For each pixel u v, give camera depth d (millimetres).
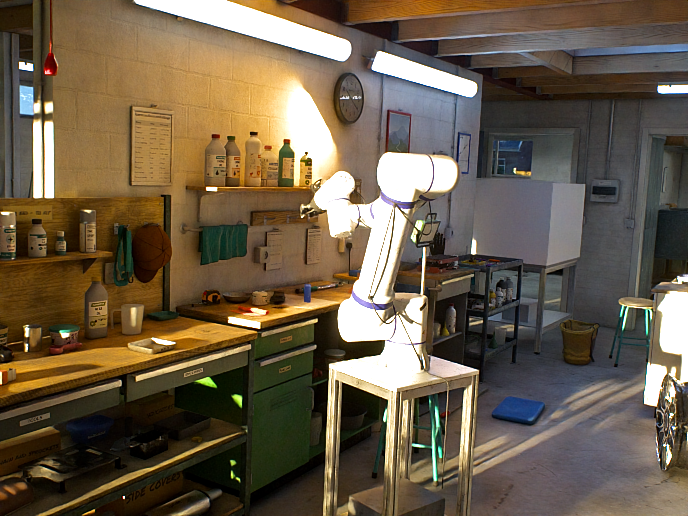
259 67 3704
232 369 2911
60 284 2787
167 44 3168
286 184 3773
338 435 2872
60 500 2349
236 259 3700
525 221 6380
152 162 3150
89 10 2816
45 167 2774
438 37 4600
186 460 2750
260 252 3790
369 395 4239
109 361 2469
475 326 7524
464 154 5989
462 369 2848
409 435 3143
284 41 3681
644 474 3874
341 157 4436
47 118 2745
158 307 3231
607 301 7755
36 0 2727
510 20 4342
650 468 3960
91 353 2561
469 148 6054
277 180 3711
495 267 5470
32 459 2594
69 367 2377
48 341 2704
